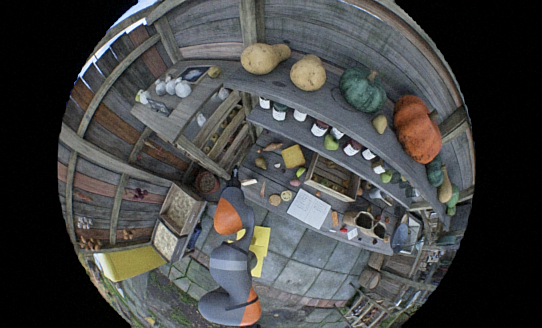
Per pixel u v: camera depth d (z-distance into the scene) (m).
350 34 0.209
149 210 1.023
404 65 0.155
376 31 0.126
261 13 0.242
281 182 0.950
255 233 1.597
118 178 0.564
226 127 0.772
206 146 0.761
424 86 0.135
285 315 1.119
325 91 0.323
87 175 0.226
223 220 0.406
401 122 0.231
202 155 0.599
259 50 0.246
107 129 0.362
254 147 1.033
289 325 1.001
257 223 1.651
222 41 0.449
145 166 0.851
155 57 0.436
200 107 0.419
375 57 0.229
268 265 1.465
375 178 0.533
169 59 0.558
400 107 0.218
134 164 0.717
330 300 1.171
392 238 0.571
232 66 0.487
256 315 0.213
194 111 0.405
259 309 0.236
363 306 0.702
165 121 0.400
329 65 0.379
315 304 1.173
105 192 0.426
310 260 1.468
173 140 0.373
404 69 0.169
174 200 1.250
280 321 1.059
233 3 0.205
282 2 0.181
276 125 0.619
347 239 0.802
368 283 0.965
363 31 0.163
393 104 0.334
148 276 1.190
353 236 0.804
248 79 0.337
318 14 0.190
